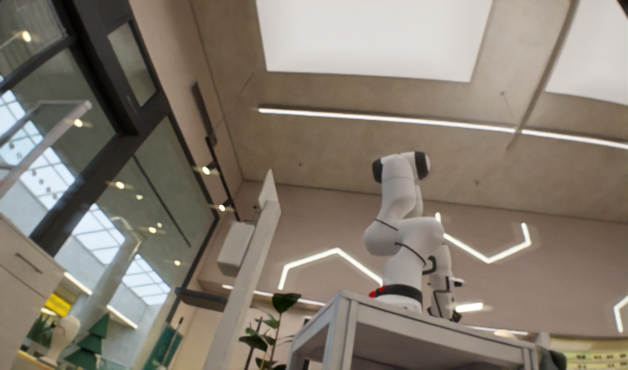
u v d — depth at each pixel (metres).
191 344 4.039
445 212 4.772
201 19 3.469
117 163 2.619
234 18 3.395
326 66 3.565
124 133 2.661
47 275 1.590
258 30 3.453
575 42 2.716
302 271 4.263
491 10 2.735
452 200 4.830
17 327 1.398
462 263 4.179
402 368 0.913
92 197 2.390
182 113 3.533
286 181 5.311
